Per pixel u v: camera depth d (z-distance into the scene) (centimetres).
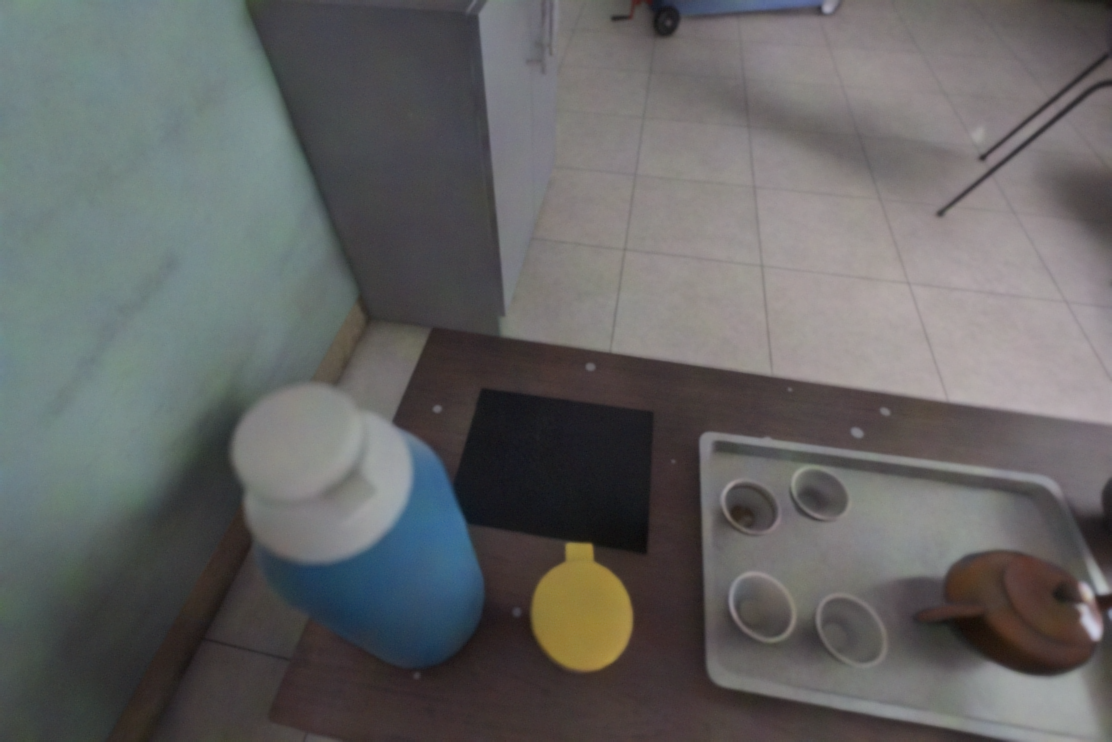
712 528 57.9
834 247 154.1
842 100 208.0
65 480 63.8
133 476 73.3
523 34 102.7
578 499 60.0
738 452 63.3
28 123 54.3
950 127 194.4
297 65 86.6
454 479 62.0
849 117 199.9
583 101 210.2
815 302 140.7
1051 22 252.0
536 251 154.8
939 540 56.7
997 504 59.1
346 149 97.9
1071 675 48.9
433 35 78.6
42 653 64.2
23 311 56.5
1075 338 131.8
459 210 104.0
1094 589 51.9
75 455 64.6
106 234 64.3
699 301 141.4
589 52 238.3
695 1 240.7
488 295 122.3
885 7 266.3
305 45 83.7
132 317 69.5
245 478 24.2
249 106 84.6
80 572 67.6
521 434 65.3
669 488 61.0
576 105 208.3
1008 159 144.4
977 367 126.7
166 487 79.4
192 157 75.1
